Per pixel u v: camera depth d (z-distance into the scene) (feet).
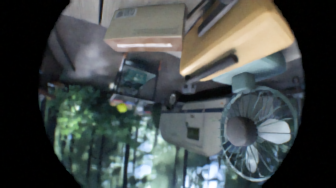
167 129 12.692
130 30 0.534
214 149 7.228
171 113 12.794
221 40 0.401
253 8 0.286
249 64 0.704
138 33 0.520
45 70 5.638
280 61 0.682
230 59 0.384
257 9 0.273
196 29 0.596
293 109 0.522
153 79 9.612
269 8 0.250
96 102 17.194
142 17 0.550
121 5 0.578
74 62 7.858
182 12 0.521
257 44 0.353
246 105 0.847
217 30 0.428
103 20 0.688
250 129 0.652
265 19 0.266
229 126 0.777
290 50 0.702
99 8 0.603
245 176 0.673
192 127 9.437
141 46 0.579
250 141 0.656
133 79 6.149
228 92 10.742
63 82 14.670
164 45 0.551
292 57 0.767
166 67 7.179
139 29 0.527
